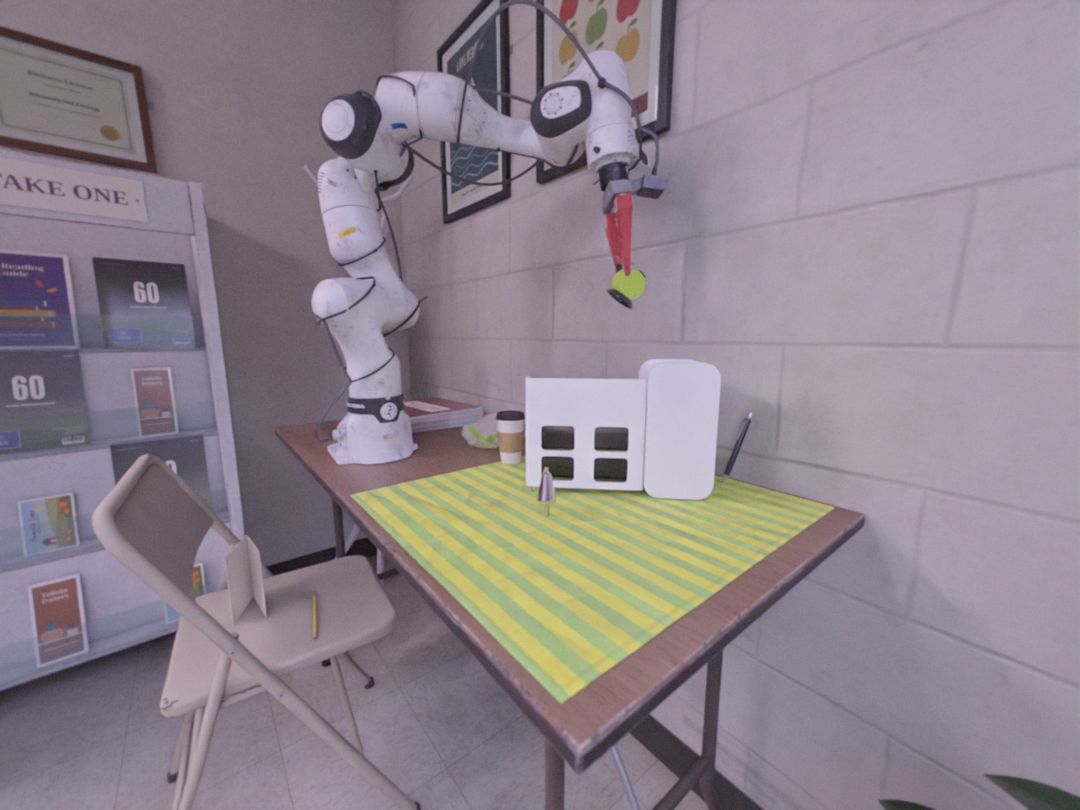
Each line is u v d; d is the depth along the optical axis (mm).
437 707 1217
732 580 492
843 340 681
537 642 393
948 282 583
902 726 676
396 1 1744
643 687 345
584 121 754
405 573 527
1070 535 526
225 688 745
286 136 1625
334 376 1834
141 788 1013
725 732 920
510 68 1240
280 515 1775
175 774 1026
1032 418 539
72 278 1310
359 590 1010
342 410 1872
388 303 914
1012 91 526
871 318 651
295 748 1103
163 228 1185
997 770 599
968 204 562
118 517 690
